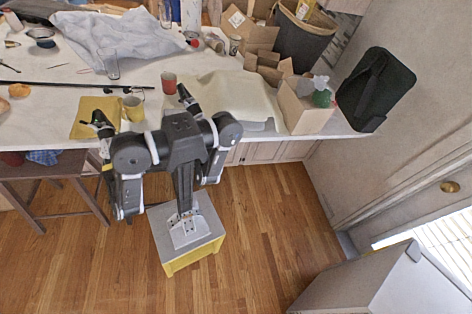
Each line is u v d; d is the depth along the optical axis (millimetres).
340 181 1763
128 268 1404
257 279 1512
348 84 1330
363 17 1464
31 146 840
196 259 1393
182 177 804
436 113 1083
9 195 1128
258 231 1730
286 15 1458
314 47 1412
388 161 1343
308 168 2201
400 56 1238
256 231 1727
